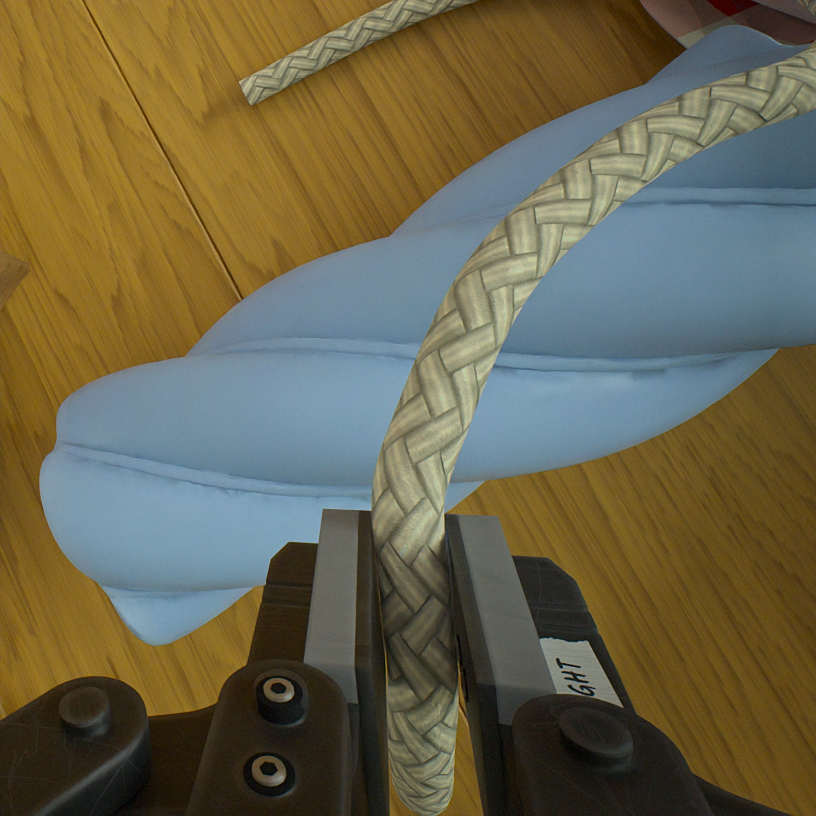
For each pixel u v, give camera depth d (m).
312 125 0.241
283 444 0.172
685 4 0.196
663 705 0.205
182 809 0.066
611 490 0.210
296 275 0.195
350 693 0.075
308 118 0.242
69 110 0.275
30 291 0.282
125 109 0.267
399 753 0.106
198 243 0.256
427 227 0.191
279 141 0.245
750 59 0.150
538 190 0.108
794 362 0.194
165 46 0.261
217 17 0.253
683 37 0.193
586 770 0.059
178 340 0.259
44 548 0.280
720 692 0.200
